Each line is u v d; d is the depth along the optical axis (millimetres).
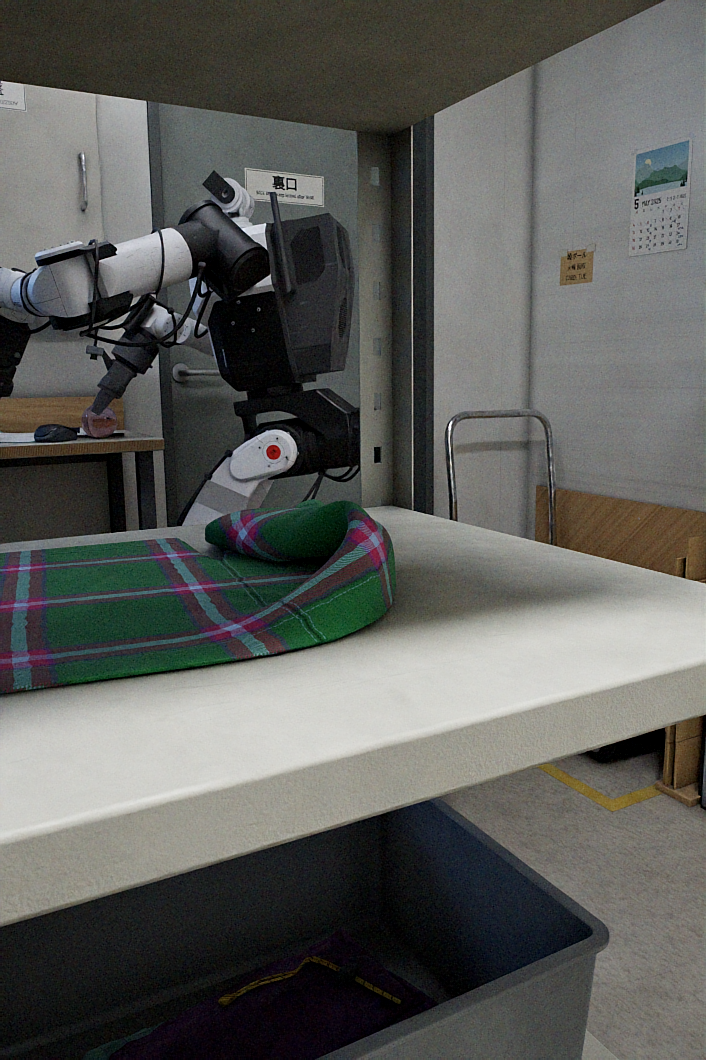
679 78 2223
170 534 652
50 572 515
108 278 1287
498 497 2888
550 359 2776
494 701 310
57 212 1944
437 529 660
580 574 506
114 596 456
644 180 2360
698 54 2164
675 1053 1192
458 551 576
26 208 1910
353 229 2621
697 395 2274
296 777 263
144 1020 618
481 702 309
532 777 2037
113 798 241
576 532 2729
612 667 344
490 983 453
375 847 725
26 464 2062
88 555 564
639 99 2348
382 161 735
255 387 1636
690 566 1854
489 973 591
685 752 1925
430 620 414
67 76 573
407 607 438
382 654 364
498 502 2891
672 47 2232
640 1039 1220
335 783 271
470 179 2648
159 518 2315
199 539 631
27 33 499
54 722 295
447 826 632
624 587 473
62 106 1915
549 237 2724
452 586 481
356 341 2683
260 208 2465
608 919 1496
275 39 516
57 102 1909
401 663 353
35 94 1884
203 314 1603
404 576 506
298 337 1587
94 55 536
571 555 559
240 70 568
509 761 307
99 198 1984
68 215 1956
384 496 786
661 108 2285
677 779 1925
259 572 508
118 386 1833
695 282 2244
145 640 380
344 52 539
